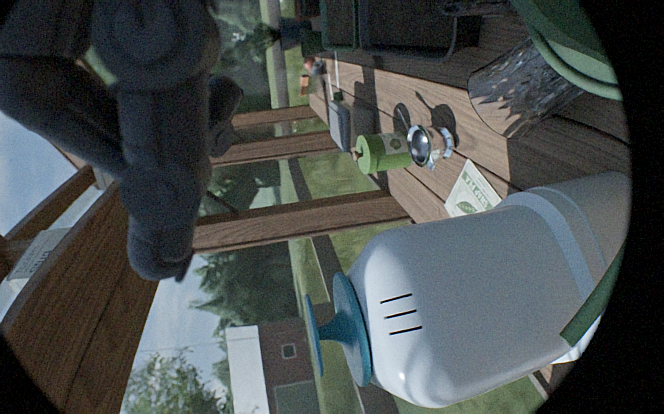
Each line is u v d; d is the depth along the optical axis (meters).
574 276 0.156
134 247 0.070
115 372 0.331
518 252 0.166
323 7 0.922
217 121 0.103
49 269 0.263
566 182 0.200
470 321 0.147
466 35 0.336
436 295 0.154
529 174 0.312
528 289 0.154
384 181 0.763
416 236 0.177
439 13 0.369
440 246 0.169
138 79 0.053
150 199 0.063
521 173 0.324
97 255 0.349
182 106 0.059
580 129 0.239
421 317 0.150
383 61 0.657
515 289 0.154
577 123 0.245
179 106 0.059
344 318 0.217
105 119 0.063
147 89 0.054
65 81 0.052
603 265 0.150
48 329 0.240
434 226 0.185
